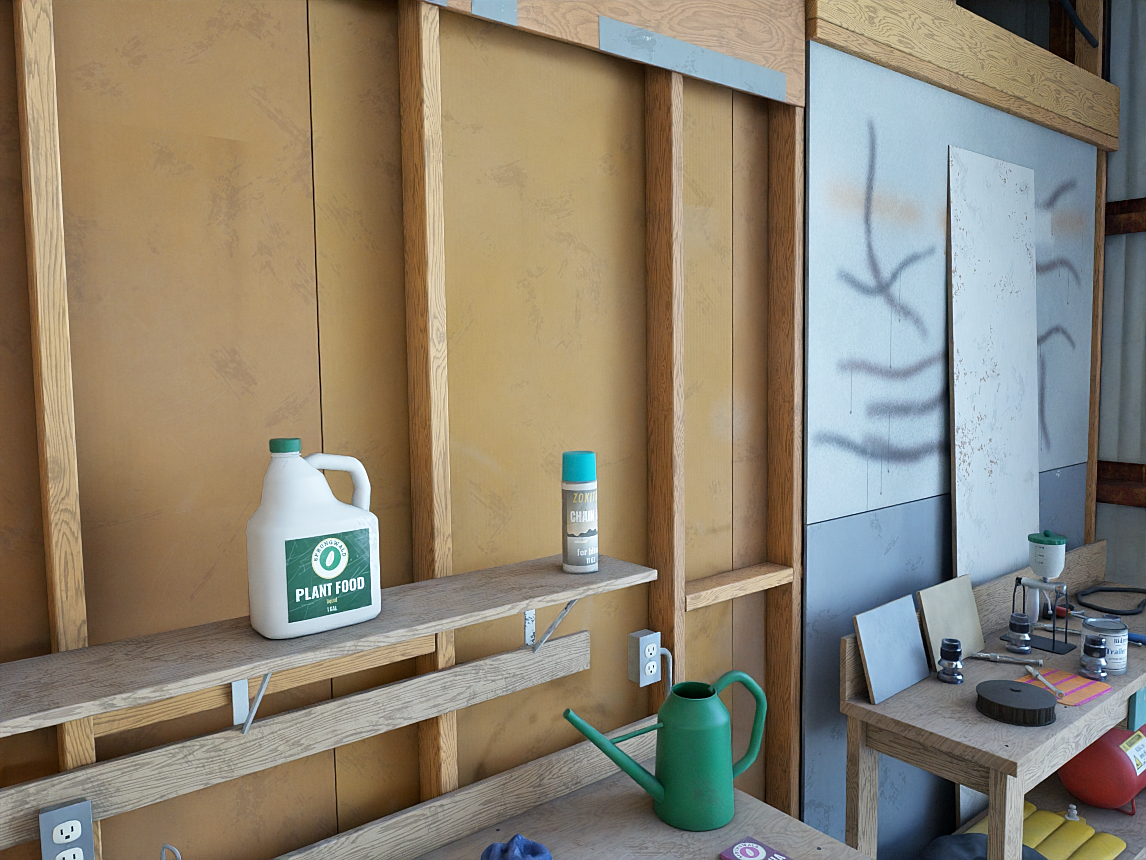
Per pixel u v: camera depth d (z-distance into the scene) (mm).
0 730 926
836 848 1505
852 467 2299
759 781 2280
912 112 2398
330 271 1459
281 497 1191
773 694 2254
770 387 2204
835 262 2203
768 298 2192
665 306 1876
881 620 2157
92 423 1243
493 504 1695
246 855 1419
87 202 1224
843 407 2259
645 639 1794
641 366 1929
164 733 1328
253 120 1365
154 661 1111
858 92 2230
